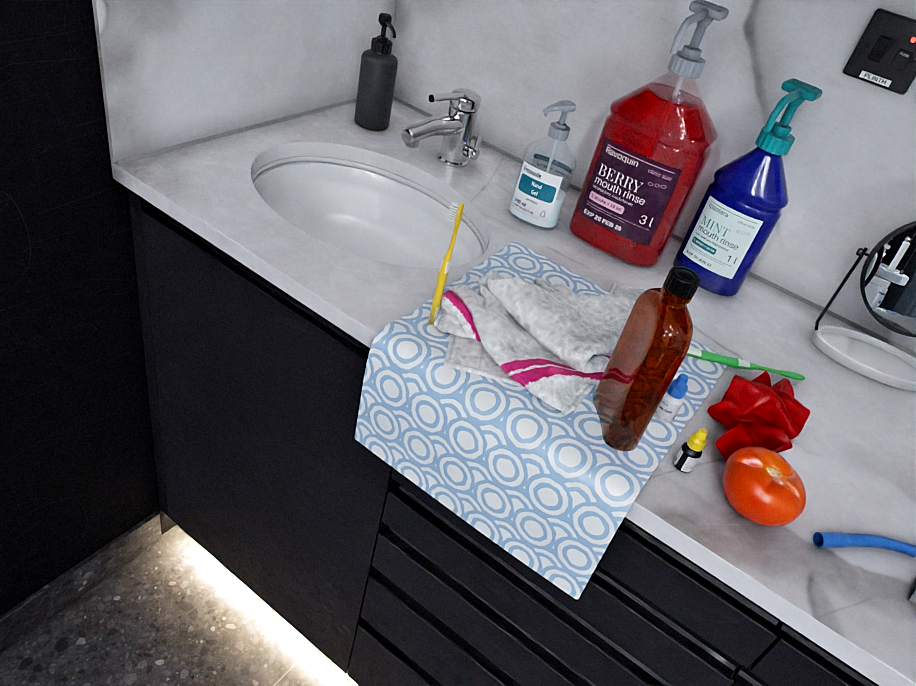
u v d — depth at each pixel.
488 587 0.995
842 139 1.031
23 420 1.156
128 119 1.022
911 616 0.706
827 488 0.824
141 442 1.423
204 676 1.435
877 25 0.944
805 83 0.960
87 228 1.069
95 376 1.233
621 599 0.876
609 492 0.753
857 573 0.734
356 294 0.921
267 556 1.368
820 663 0.727
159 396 1.337
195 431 1.314
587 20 1.167
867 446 0.901
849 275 1.002
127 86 0.995
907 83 0.952
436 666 1.175
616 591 0.884
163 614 1.513
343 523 1.149
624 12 1.128
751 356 1.003
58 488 1.300
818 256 1.119
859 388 0.998
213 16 1.050
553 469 0.775
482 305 0.909
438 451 0.866
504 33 1.260
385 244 1.298
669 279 0.698
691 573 0.799
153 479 1.518
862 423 0.936
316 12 1.210
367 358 0.963
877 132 1.003
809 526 0.771
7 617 1.350
